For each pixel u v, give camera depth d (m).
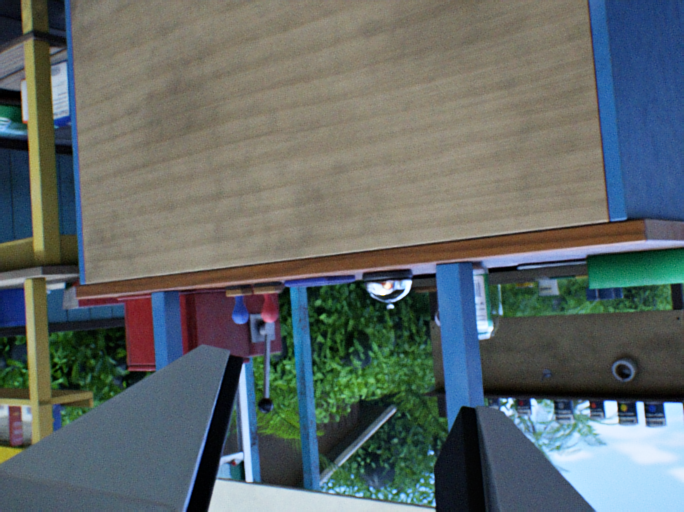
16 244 1.904
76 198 1.683
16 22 2.309
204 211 1.418
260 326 1.657
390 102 1.153
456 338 1.088
